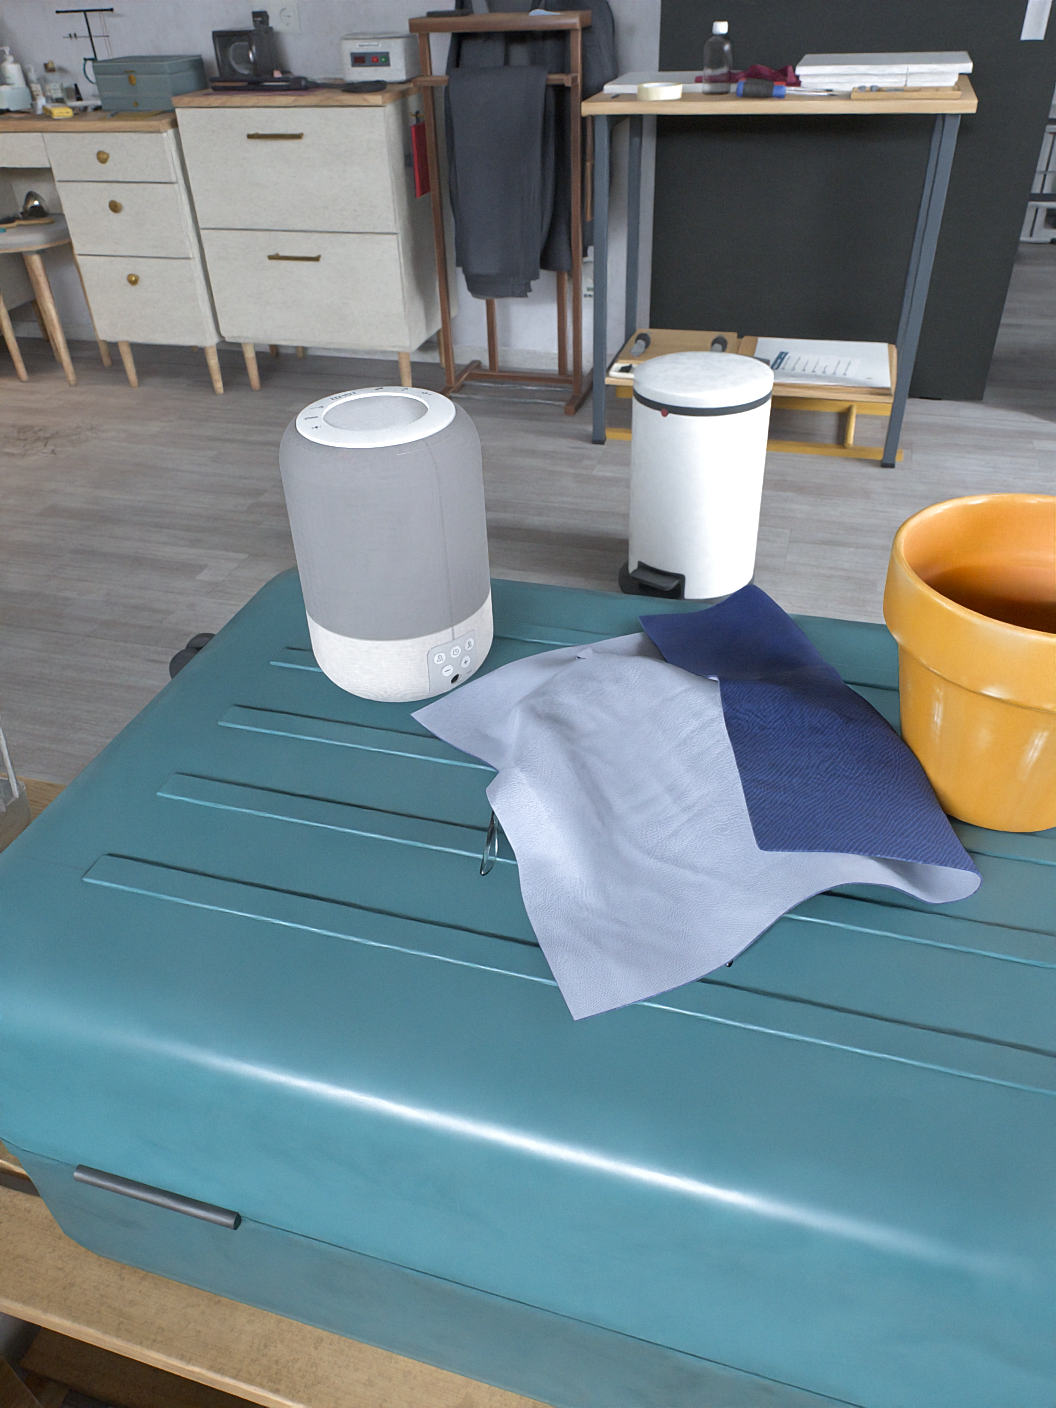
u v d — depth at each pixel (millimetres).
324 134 2620
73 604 2152
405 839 518
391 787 554
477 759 567
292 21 2873
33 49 3140
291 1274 520
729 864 473
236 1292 559
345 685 594
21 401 3182
